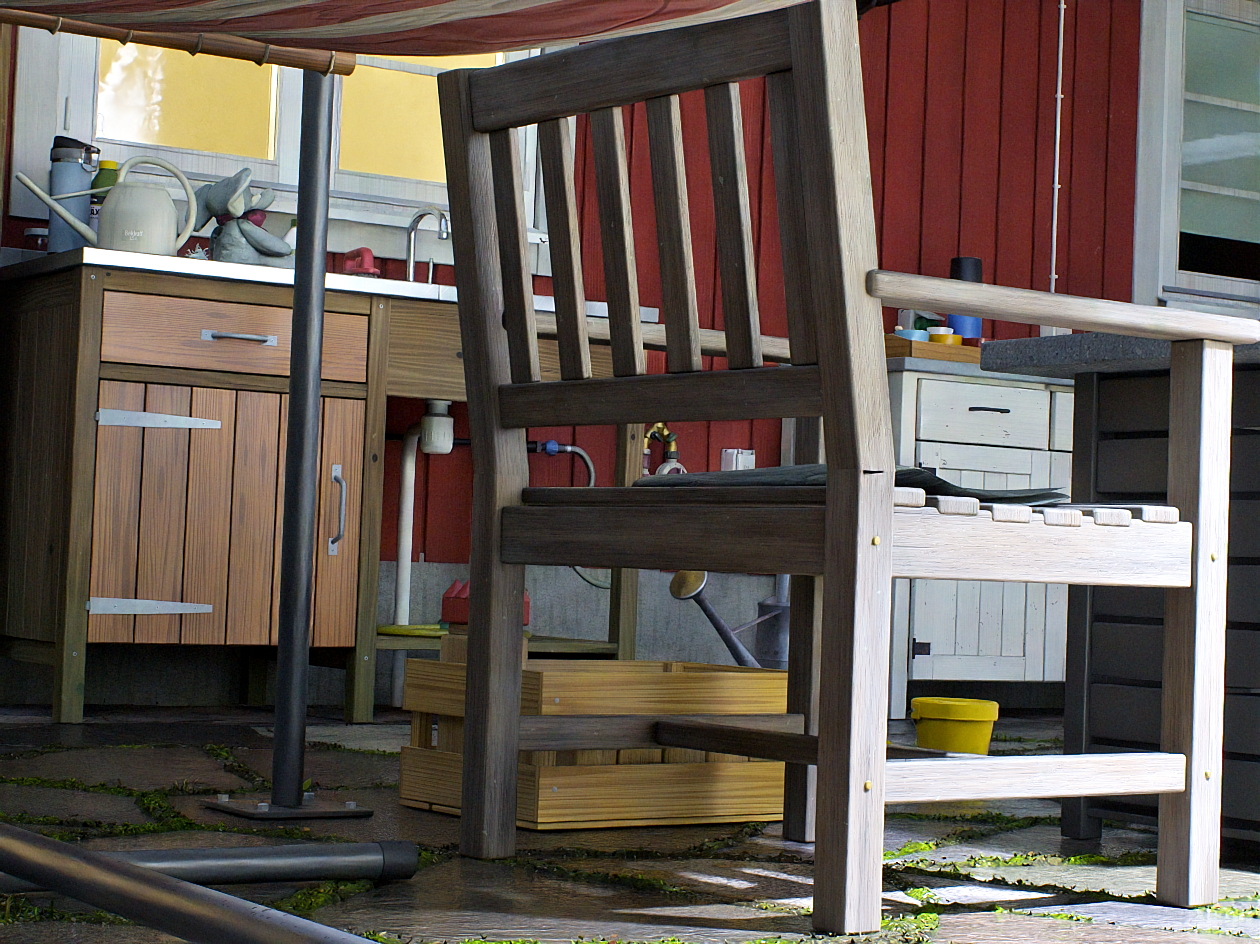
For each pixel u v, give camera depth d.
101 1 2.183
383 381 5.085
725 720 3.044
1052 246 6.868
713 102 2.489
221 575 4.889
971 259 6.349
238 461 4.911
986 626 6.068
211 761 3.994
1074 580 2.531
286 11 2.177
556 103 2.684
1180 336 2.634
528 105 2.726
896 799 2.381
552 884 2.628
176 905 1.865
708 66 2.475
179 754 4.103
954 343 6.107
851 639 2.342
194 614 4.857
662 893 2.592
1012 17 6.808
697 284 6.230
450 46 2.307
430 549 5.810
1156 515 2.603
